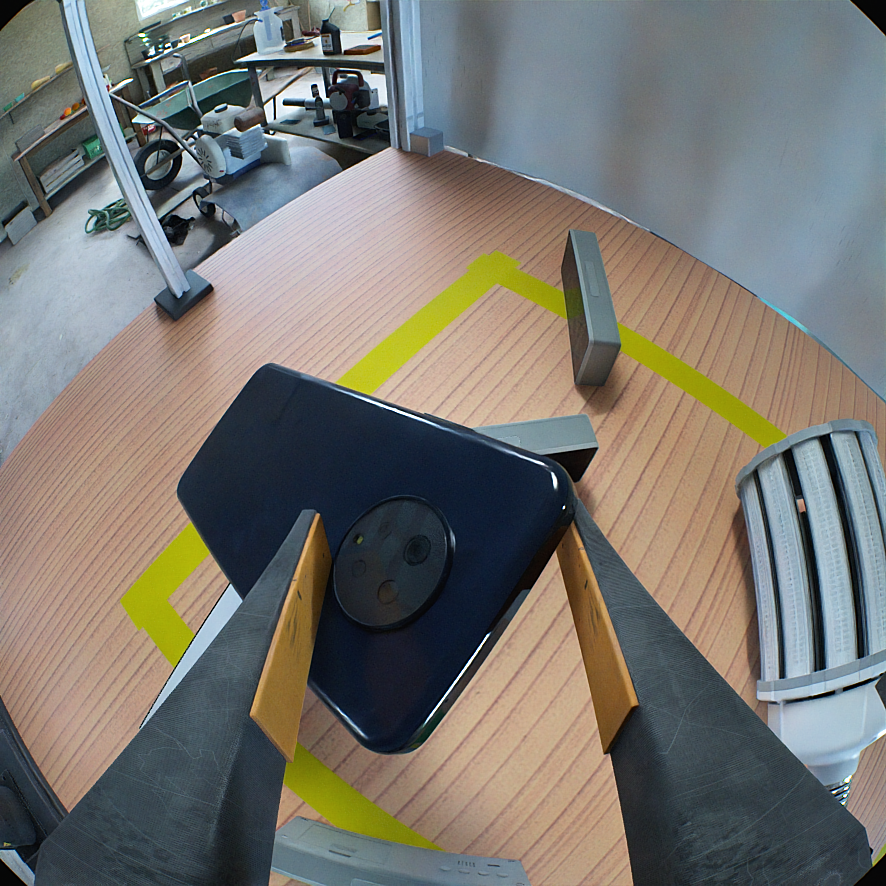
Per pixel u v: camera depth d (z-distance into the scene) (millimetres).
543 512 96
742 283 479
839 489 285
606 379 389
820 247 362
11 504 348
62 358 1689
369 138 2070
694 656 64
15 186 2407
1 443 1465
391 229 519
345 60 1509
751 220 407
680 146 405
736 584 311
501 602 91
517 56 432
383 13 422
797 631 210
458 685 88
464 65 491
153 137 3125
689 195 446
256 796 54
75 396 415
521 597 94
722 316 452
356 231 520
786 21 179
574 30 360
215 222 2104
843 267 353
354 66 1570
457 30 443
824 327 427
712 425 382
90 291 1922
